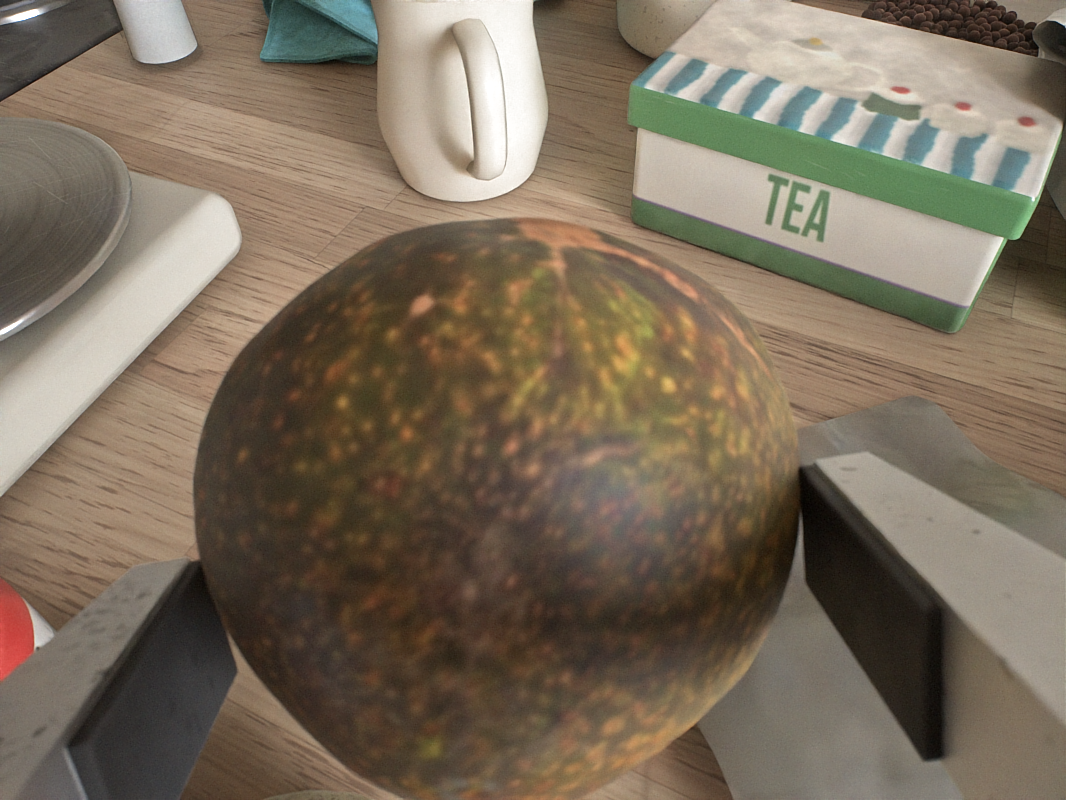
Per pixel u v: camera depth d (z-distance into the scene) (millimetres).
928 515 87
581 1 529
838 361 317
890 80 319
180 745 90
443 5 317
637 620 78
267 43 487
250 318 339
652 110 325
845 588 93
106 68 481
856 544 88
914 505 90
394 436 75
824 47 338
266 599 79
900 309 327
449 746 76
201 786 220
